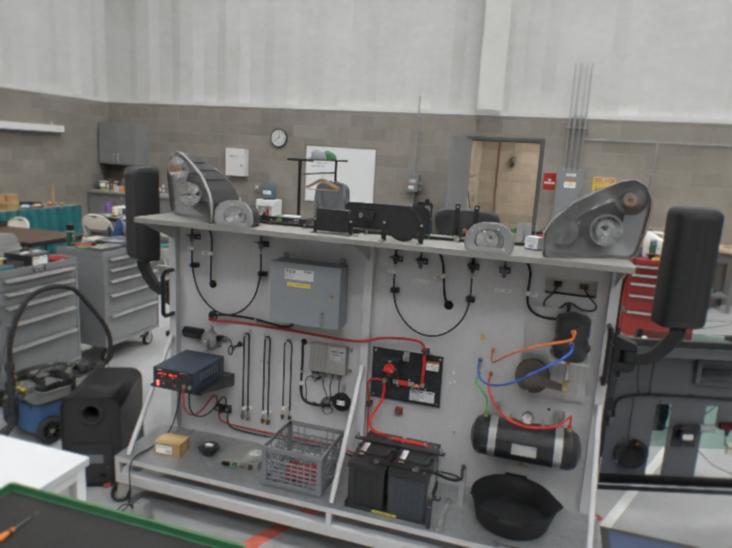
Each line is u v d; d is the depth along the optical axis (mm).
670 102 8222
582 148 8479
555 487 2737
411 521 2530
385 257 2791
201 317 3164
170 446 2940
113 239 5284
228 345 3144
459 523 2543
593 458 2469
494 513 2622
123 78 10807
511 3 8212
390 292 2780
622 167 8415
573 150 8571
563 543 2448
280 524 2894
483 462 2822
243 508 2747
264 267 2996
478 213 2742
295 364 3040
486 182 11753
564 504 2738
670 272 2487
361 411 2928
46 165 9659
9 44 8936
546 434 2531
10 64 8988
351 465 2569
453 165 8150
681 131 8112
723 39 7869
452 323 2748
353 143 9552
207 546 1323
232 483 2747
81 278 4711
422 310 2781
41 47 9435
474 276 2678
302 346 2981
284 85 9845
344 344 2936
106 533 1348
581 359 2441
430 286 2749
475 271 2673
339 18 9370
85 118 10342
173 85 10518
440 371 2787
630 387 2970
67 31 9944
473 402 2785
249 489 2718
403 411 2902
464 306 2717
